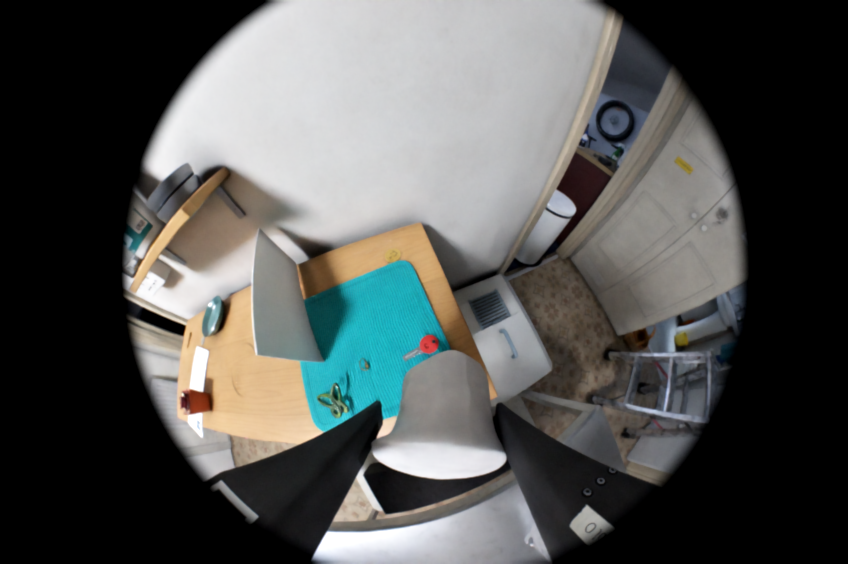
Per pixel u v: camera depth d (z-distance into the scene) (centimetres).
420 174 25.3
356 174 21.0
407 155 21.6
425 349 18.8
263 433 9.8
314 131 13.2
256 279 12.6
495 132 21.8
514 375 51.9
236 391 12.0
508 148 25.2
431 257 27.1
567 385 74.7
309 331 18.8
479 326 63.3
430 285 24.4
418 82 12.9
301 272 25.8
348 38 5.9
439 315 22.0
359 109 13.6
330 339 19.3
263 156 11.7
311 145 14.4
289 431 11.4
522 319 63.9
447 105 16.5
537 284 116.6
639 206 53.8
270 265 16.8
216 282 19.1
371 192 24.7
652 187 41.0
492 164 27.7
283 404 13.5
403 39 7.7
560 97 16.1
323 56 6.5
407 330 20.4
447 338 20.3
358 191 23.5
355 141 16.9
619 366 72.5
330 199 22.3
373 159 20.2
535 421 65.5
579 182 93.9
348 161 18.8
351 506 31.9
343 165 18.9
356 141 16.9
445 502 39.5
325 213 23.8
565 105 17.6
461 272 65.1
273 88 6.5
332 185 20.6
